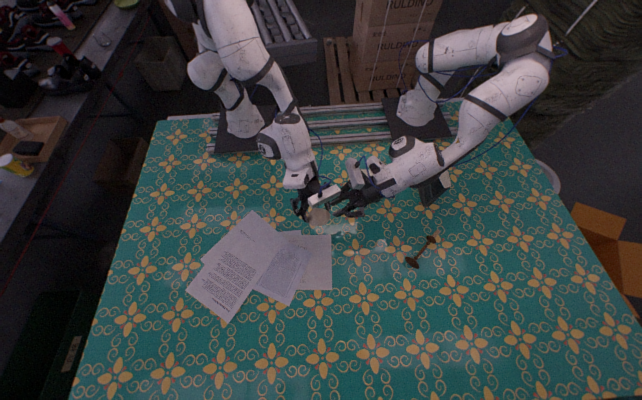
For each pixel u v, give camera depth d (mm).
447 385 731
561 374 741
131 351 781
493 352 770
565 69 1483
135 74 2783
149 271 900
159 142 1196
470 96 623
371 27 1855
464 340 786
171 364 763
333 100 2340
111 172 1966
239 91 936
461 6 3432
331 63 2614
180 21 2404
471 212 1001
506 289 858
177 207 1025
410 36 1961
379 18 1805
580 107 1738
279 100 695
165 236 964
